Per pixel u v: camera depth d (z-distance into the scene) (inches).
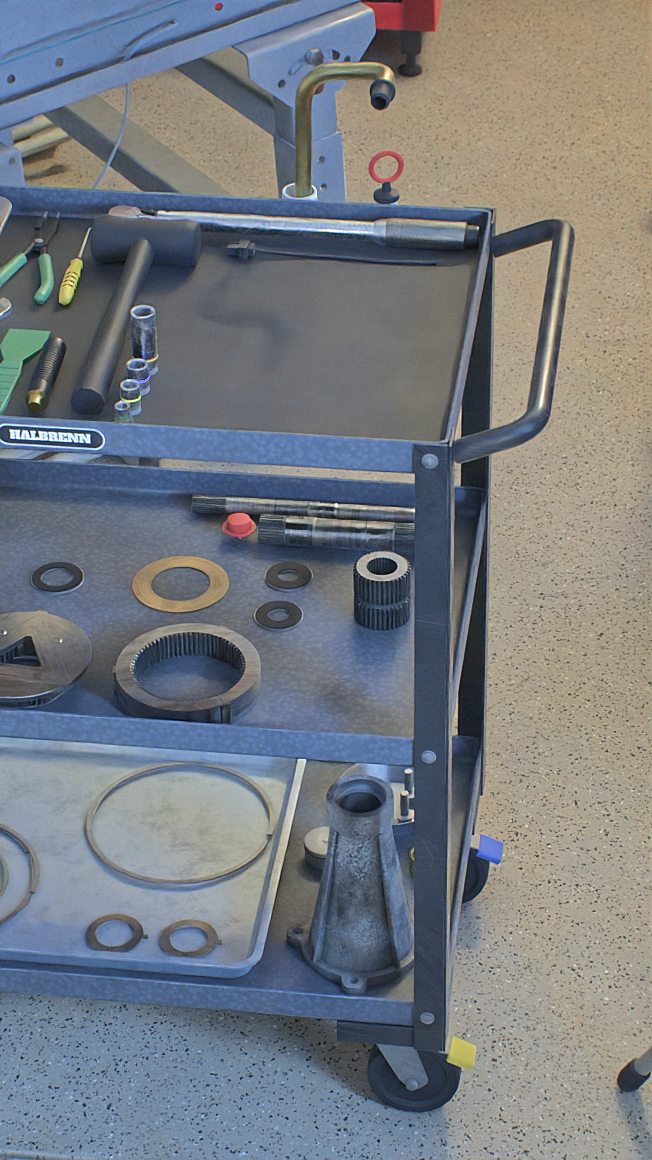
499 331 174.35
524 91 200.95
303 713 111.90
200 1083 123.41
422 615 104.99
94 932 121.21
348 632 116.16
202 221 114.94
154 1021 126.52
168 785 129.28
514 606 151.34
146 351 106.43
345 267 113.54
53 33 146.13
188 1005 117.77
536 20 210.43
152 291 112.20
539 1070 123.77
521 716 143.75
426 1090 121.02
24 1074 123.99
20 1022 126.58
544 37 208.06
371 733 110.83
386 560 116.28
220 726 109.31
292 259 114.12
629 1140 120.40
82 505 123.88
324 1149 120.22
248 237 115.63
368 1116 121.71
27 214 117.52
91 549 121.18
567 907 132.20
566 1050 124.73
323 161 156.17
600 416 166.38
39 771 130.21
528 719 143.54
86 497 124.38
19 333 109.55
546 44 207.10
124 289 109.90
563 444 164.02
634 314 175.78
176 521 122.79
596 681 145.99
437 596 104.42
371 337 109.13
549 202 187.64
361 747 108.98
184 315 110.66
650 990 127.69
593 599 151.75
